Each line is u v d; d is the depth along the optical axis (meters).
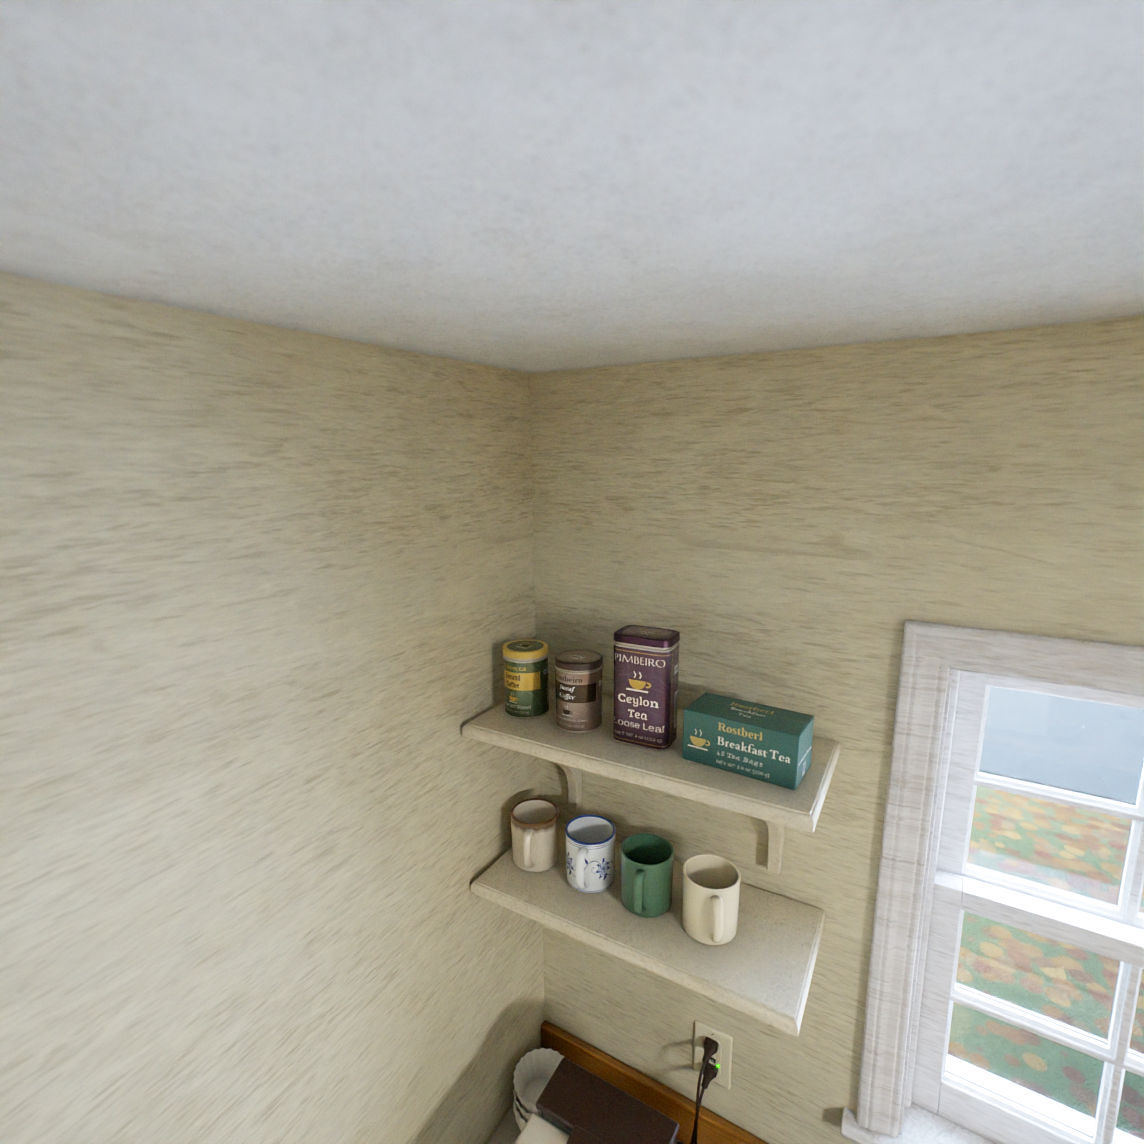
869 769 0.900
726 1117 1.146
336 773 0.788
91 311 0.519
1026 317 0.665
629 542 1.031
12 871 0.511
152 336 0.559
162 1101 0.639
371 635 0.817
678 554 0.991
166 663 0.596
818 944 0.915
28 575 0.499
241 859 0.685
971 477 0.772
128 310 0.541
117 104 0.251
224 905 0.673
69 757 0.536
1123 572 0.716
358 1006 0.860
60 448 0.509
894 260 0.459
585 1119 0.896
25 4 0.199
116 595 0.554
